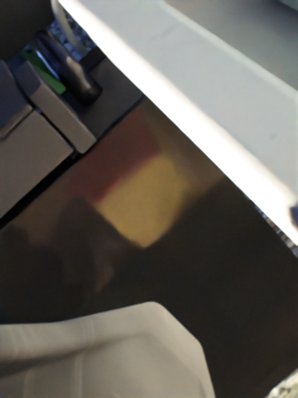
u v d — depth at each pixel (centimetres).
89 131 41.6
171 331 14.1
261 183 11.9
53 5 53.7
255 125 12.5
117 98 43.4
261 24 19.2
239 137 12.5
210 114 13.4
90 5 19.3
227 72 13.9
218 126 13.1
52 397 10.3
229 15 20.3
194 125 15.0
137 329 12.9
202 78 14.2
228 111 13.1
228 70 13.9
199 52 14.8
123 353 12.3
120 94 43.5
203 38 15.1
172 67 15.1
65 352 10.4
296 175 11.2
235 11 20.3
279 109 12.3
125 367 12.1
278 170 11.5
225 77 13.8
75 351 10.9
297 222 11.6
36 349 9.2
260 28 19.1
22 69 42.6
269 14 19.2
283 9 19.0
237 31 19.6
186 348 14.2
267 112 12.5
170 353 13.5
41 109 40.5
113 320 12.4
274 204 12.9
